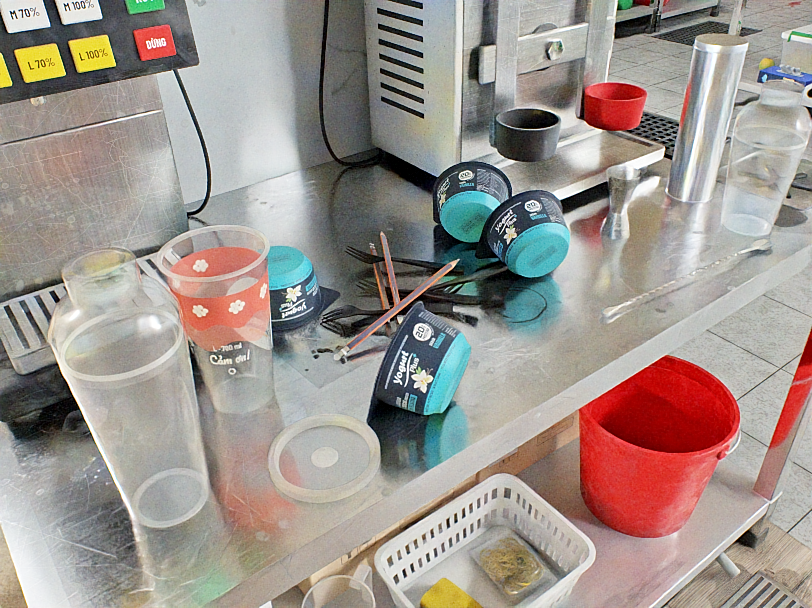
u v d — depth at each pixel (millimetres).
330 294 848
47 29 541
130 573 535
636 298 812
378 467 618
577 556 1226
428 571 1283
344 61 1141
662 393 1423
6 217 695
